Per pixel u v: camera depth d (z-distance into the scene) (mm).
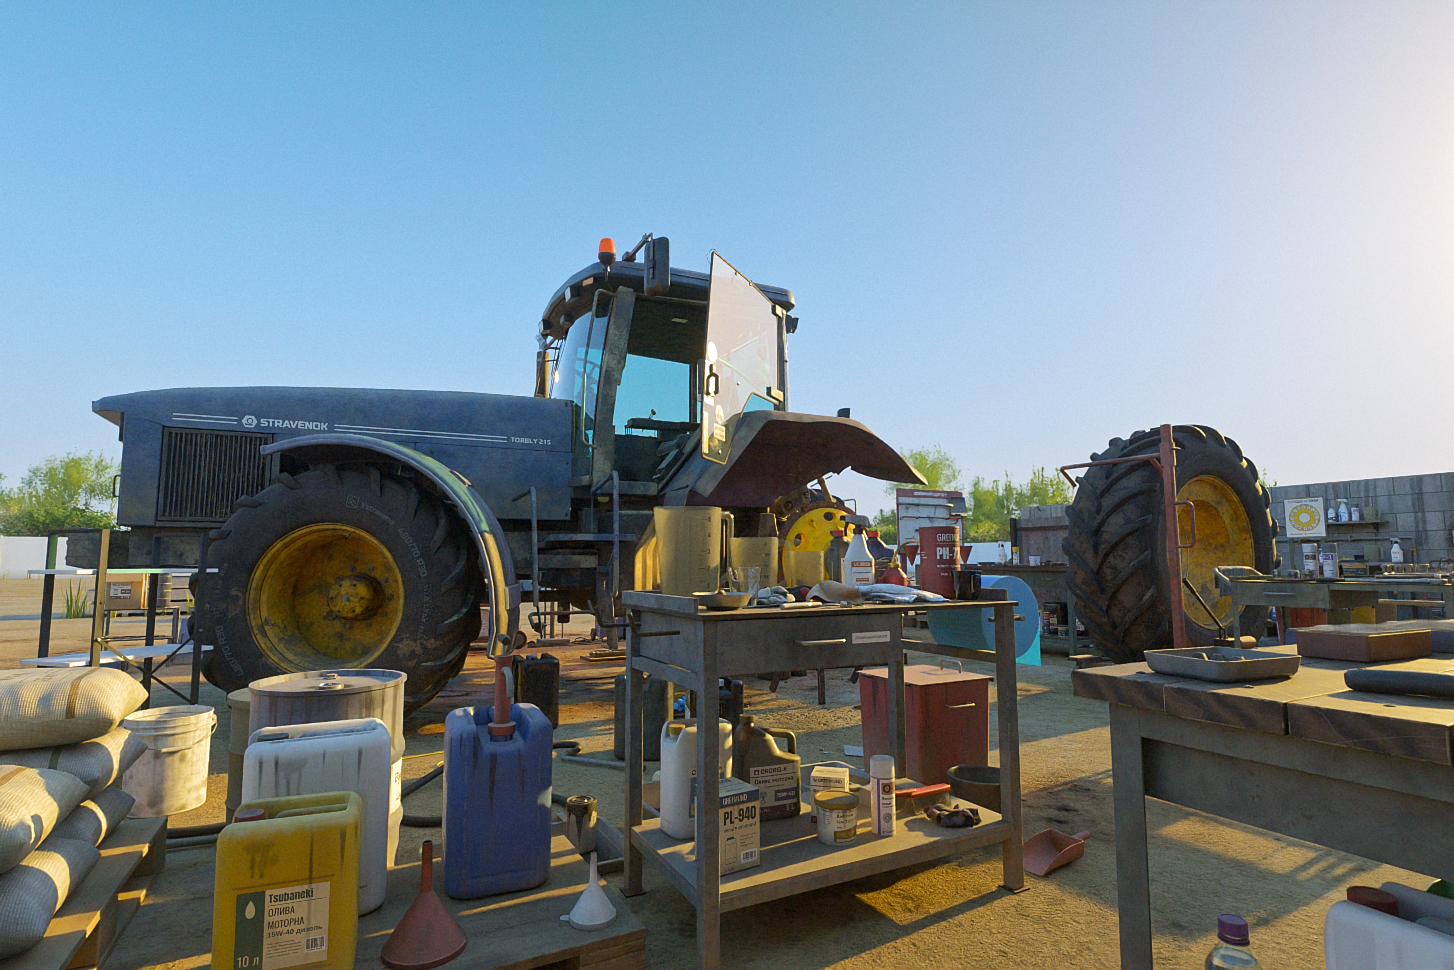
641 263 5155
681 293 5325
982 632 2217
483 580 4068
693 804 1917
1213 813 818
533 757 1719
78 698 1767
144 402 4090
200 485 4162
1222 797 810
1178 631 4545
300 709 1832
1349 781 706
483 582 4063
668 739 1967
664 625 1911
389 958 1370
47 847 1552
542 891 1692
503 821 1680
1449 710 648
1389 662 955
